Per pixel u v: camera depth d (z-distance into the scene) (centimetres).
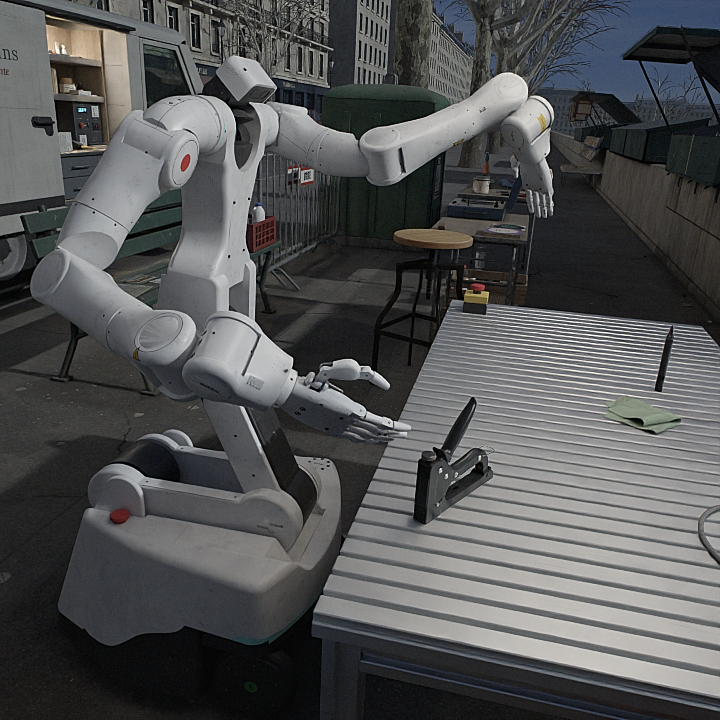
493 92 135.8
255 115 129.6
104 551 142.7
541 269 607.0
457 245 288.8
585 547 86.2
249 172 130.2
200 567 131.9
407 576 79.0
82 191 100.9
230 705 145.2
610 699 66.8
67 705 143.2
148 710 143.0
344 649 75.5
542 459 109.3
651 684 65.5
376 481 99.3
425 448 110.1
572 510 94.6
